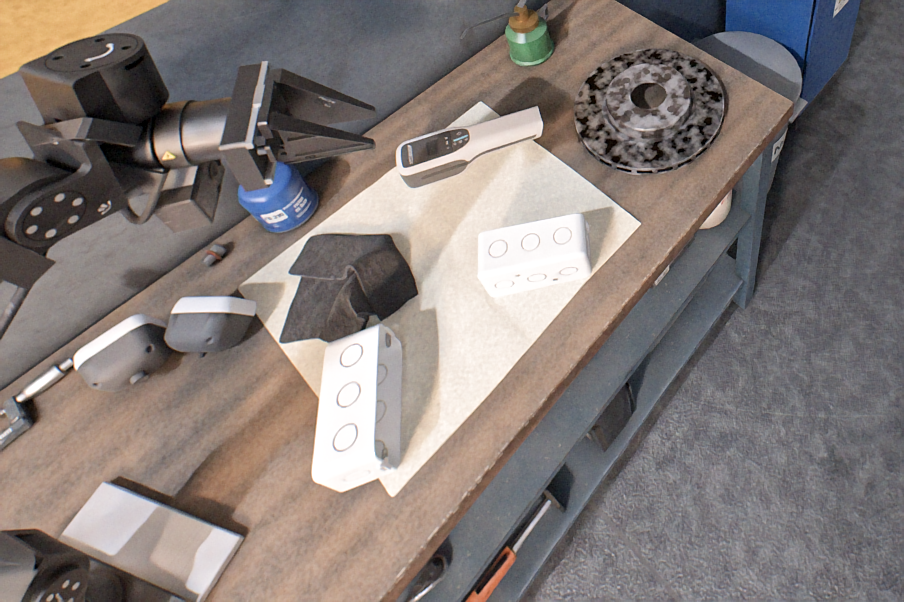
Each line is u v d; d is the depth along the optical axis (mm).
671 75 1080
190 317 761
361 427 667
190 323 758
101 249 797
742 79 1133
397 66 1049
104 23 696
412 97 1106
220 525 673
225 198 901
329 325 798
